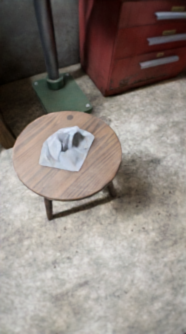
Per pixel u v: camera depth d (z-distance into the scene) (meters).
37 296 0.770
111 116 1.217
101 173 0.462
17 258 0.840
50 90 1.237
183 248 0.880
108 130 0.518
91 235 0.899
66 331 0.704
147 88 1.343
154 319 0.733
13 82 1.333
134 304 0.766
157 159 1.091
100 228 0.915
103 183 0.451
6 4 0.822
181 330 0.696
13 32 0.998
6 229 0.896
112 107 1.251
